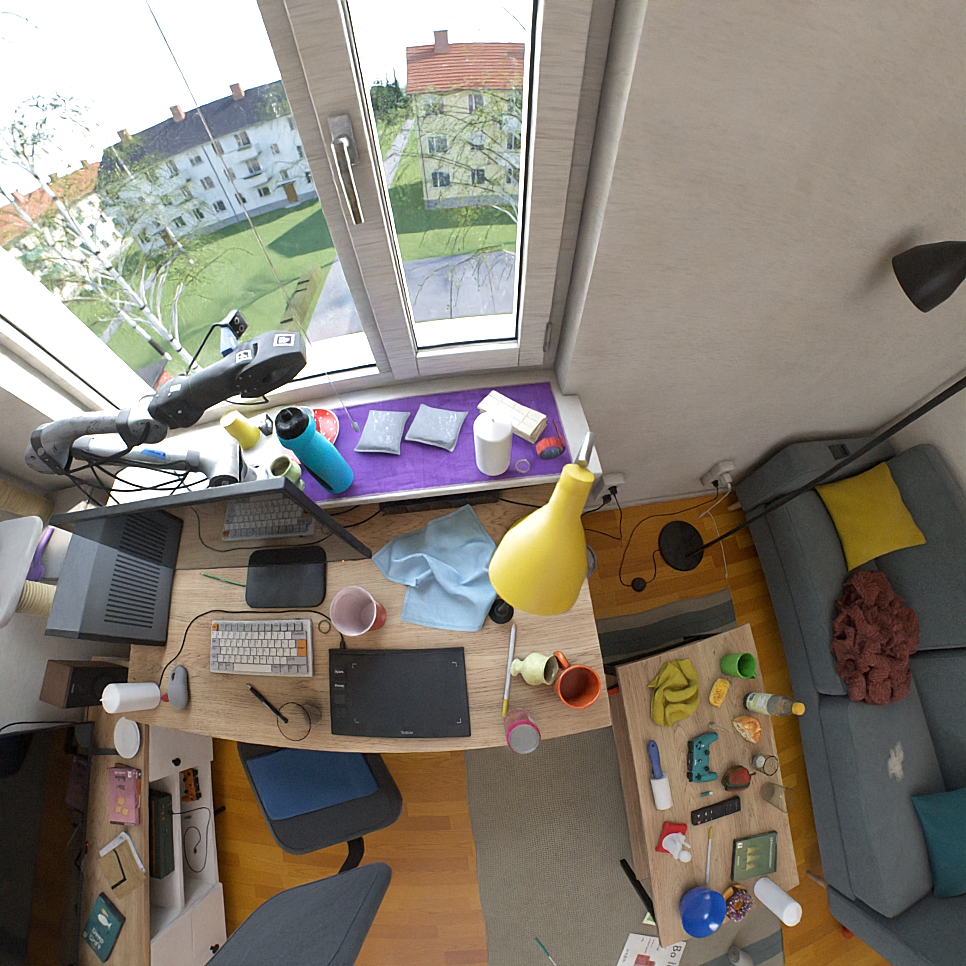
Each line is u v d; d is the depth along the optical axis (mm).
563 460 705
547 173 381
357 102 262
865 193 290
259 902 749
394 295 557
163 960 404
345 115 269
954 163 213
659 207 376
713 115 247
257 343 446
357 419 760
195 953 485
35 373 434
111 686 456
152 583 618
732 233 401
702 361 700
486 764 1092
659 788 686
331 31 187
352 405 779
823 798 737
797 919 398
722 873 567
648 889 803
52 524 317
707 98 231
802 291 491
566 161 364
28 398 423
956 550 669
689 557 1429
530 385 796
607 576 1430
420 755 1111
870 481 954
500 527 771
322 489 681
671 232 413
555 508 343
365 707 590
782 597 1125
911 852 467
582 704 533
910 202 281
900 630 733
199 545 466
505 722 545
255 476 668
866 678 741
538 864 891
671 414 901
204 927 555
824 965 532
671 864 602
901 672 685
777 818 620
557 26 205
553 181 393
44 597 471
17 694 508
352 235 435
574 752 1106
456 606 694
